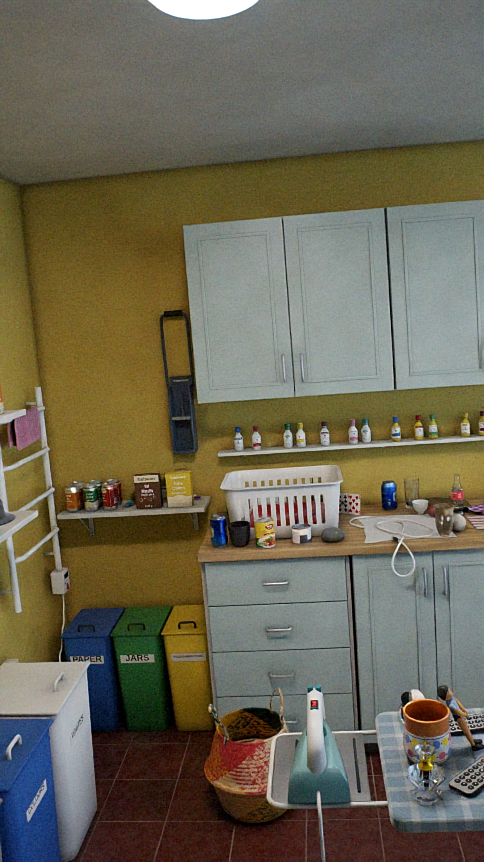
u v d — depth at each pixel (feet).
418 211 9.272
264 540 9.144
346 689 9.287
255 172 10.395
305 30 5.763
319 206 10.384
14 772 6.543
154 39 5.709
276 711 9.413
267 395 9.771
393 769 4.570
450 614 9.022
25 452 10.355
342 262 9.444
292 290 9.550
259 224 9.469
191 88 6.989
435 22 5.764
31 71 6.162
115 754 10.028
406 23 5.751
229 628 9.309
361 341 9.564
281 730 8.399
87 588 11.502
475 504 10.389
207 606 9.359
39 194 10.707
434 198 10.229
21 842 6.543
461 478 10.745
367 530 9.559
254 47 6.051
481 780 4.314
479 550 8.886
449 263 9.328
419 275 9.382
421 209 9.265
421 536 9.040
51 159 9.317
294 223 9.429
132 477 11.183
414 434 10.544
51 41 5.564
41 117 7.496
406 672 9.185
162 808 8.784
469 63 6.813
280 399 10.818
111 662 10.474
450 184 10.183
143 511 10.486
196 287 9.654
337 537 9.312
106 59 6.047
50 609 10.879
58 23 5.247
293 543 9.268
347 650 9.212
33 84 6.488
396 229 9.327
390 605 9.081
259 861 7.757
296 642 9.256
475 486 10.743
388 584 9.046
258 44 5.990
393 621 9.106
